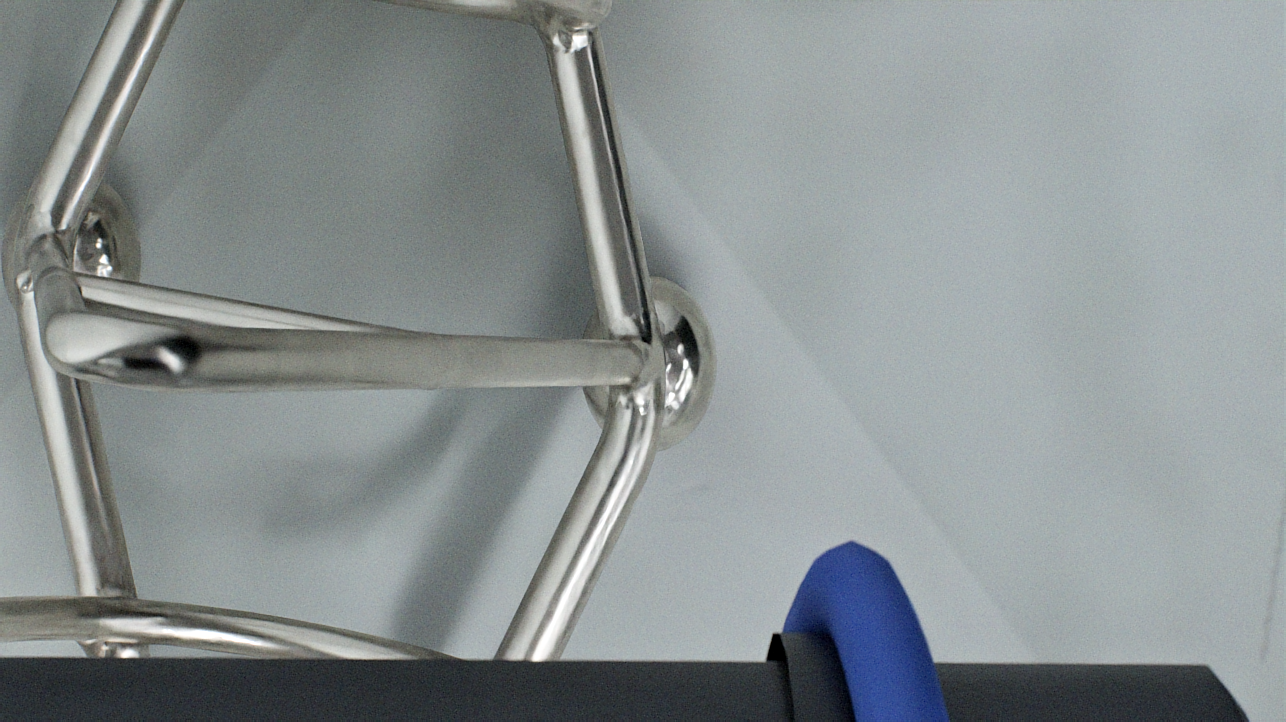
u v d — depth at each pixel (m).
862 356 0.355
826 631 0.159
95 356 0.207
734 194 0.354
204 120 0.354
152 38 0.333
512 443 0.355
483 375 0.276
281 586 0.356
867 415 0.355
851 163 0.354
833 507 0.355
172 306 0.263
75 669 0.153
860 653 0.145
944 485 0.355
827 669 0.151
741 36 0.354
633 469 0.333
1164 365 0.355
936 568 0.355
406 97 0.354
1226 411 0.355
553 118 0.354
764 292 0.355
